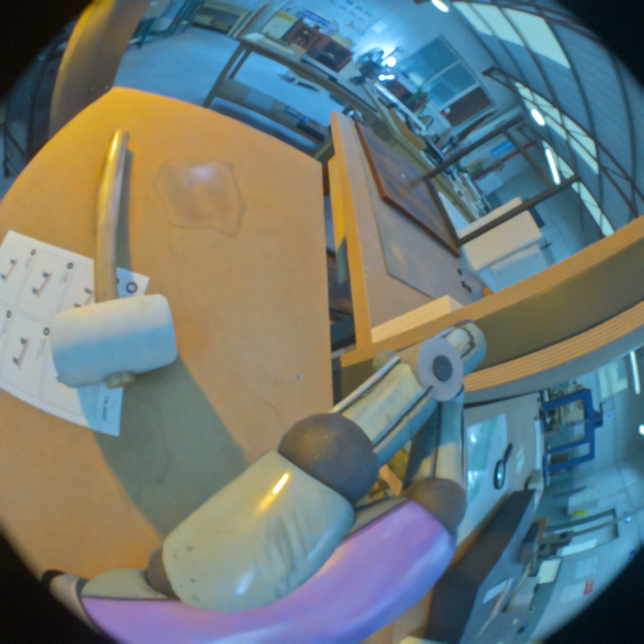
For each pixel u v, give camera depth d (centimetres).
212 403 21.1
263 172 36.3
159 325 15.4
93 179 17.9
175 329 21.2
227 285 26.3
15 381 8.4
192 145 28.9
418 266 52.7
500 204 644.2
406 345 26.9
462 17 172.8
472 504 35.0
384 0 187.8
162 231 23.0
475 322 20.8
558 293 14.6
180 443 17.8
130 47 96.1
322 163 80.4
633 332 9.0
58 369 9.8
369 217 47.6
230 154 33.1
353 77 338.1
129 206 20.9
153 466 15.4
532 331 16.2
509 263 106.7
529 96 275.5
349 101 136.0
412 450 6.1
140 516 12.4
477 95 390.0
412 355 6.2
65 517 6.9
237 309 26.2
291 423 25.3
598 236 366.8
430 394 5.5
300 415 26.3
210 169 29.8
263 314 28.0
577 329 12.8
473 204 246.7
